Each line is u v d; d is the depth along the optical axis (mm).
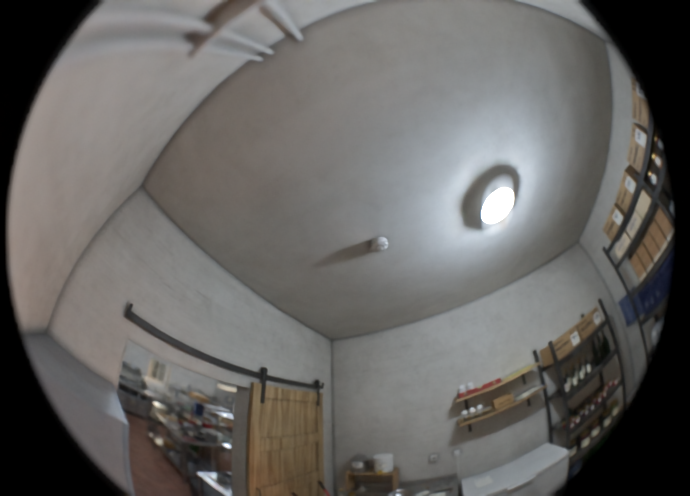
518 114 592
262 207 991
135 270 670
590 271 1009
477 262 1396
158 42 96
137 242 724
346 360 2167
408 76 574
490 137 712
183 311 895
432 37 437
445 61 504
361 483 830
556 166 739
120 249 601
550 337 1058
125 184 521
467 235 1174
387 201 990
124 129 242
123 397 1419
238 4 140
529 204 980
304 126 723
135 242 710
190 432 1336
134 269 665
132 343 2853
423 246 1230
